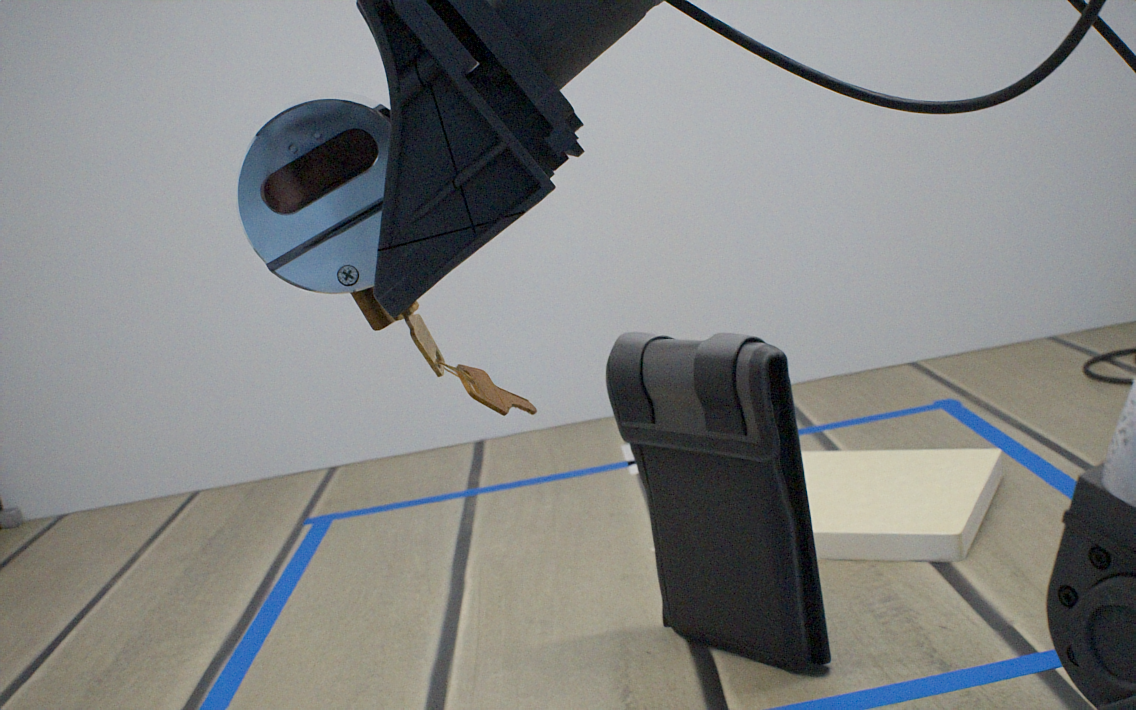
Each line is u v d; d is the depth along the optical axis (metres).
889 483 0.771
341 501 1.042
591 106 1.112
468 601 0.755
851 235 1.151
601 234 1.138
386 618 0.749
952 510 0.706
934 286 1.167
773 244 1.149
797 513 0.562
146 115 1.089
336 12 1.080
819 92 1.120
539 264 1.141
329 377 1.154
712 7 1.097
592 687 0.605
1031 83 0.383
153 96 1.086
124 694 0.691
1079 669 0.318
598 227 1.137
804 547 0.566
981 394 1.020
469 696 0.619
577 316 1.154
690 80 1.111
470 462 1.099
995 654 0.559
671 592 0.634
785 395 0.542
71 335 1.130
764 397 0.528
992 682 0.533
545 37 0.412
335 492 1.076
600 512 0.888
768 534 0.562
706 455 0.582
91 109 1.085
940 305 1.171
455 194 0.422
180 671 0.714
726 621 0.605
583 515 0.887
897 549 0.693
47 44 1.069
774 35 1.106
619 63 1.104
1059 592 0.317
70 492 1.164
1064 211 1.157
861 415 1.023
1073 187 1.153
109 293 1.124
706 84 1.113
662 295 1.154
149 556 0.972
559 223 1.134
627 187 1.130
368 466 1.151
